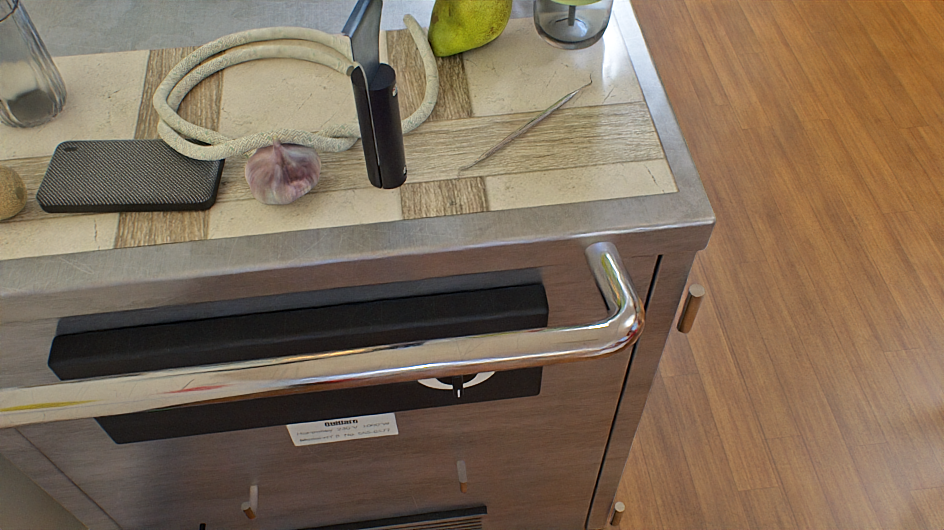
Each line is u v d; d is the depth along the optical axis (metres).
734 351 1.611
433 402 0.761
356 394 0.731
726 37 2.198
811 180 1.881
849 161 1.915
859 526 1.401
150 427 0.733
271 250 0.610
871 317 1.654
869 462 1.469
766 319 1.655
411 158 0.665
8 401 0.513
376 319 0.655
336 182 0.650
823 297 1.685
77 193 0.625
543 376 0.808
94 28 0.775
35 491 1.021
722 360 1.599
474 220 0.625
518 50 0.746
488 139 0.677
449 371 0.532
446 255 0.616
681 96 2.061
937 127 1.978
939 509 1.417
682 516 1.414
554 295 0.695
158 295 0.613
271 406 0.729
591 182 0.646
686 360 1.600
